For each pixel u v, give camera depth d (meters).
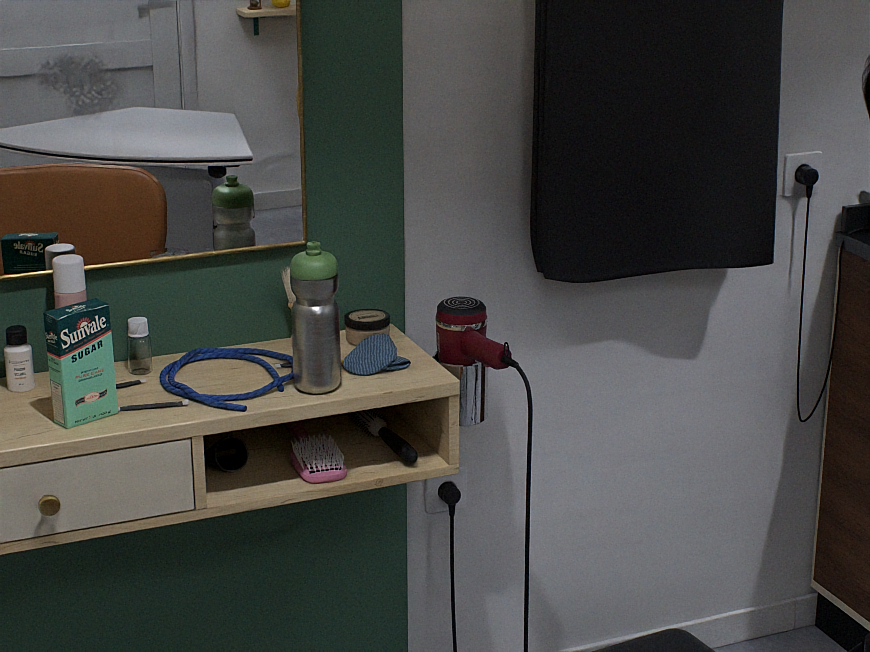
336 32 2.650
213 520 2.839
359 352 2.652
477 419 2.752
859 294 3.148
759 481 3.316
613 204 2.863
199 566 2.856
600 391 3.095
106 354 2.423
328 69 2.665
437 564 3.073
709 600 3.363
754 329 3.191
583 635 3.263
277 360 2.680
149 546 2.806
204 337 2.726
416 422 2.754
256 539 2.883
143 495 2.444
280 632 2.962
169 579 2.841
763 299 3.177
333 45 2.655
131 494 2.436
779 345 3.228
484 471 3.050
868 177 3.185
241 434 2.762
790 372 3.260
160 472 2.443
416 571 3.060
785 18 2.998
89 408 2.423
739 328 3.177
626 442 3.156
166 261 2.659
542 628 3.217
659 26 2.794
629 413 3.137
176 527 2.815
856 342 3.178
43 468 2.369
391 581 3.021
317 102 2.675
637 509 3.217
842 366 3.231
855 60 3.087
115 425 2.423
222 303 2.720
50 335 2.375
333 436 2.753
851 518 3.270
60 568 2.755
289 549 2.916
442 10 2.731
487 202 2.877
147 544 2.804
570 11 2.711
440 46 2.750
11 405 2.498
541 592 3.189
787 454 3.323
